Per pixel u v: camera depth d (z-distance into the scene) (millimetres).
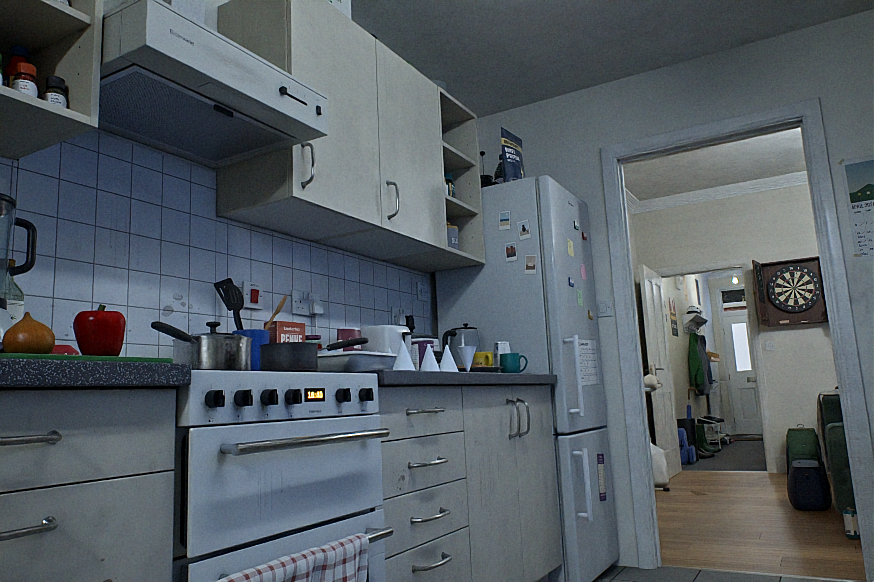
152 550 1115
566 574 2713
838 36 3013
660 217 7175
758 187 6707
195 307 1971
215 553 1240
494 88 3549
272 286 2264
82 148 1720
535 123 3725
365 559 1449
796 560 3155
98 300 1706
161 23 1420
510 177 3130
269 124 1795
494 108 3795
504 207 3047
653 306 6603
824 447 3855
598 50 3205
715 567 3098
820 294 6315
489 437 2264
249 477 1276
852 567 2993
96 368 1027
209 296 2022
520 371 2668
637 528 3172
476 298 3062
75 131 1430
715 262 6821
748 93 3177
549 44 3130
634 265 7084
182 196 1981
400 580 1716
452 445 2037
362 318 2692
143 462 1121
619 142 3468
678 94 3344
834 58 3010
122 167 1816
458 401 2105
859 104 2938
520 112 3781
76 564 1002
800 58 3081
